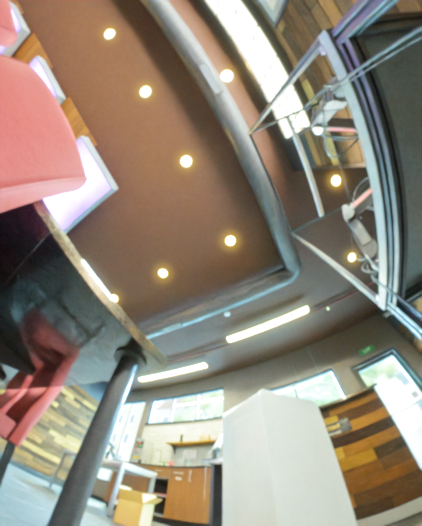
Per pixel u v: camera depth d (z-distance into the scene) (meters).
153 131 2.126
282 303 3.139
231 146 2.157
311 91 1.057
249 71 1.649
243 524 0.406
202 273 2.988
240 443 0.731
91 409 4.041
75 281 0.412
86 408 3.935
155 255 2.909
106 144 2.212
